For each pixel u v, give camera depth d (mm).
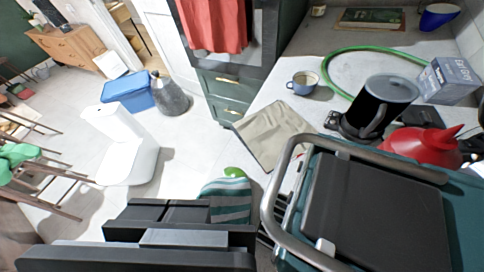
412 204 120
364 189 130
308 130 488
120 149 1336
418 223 113
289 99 582
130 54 2563
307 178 154
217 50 794
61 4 2329
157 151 1655
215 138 1666
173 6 814
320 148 170
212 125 1778
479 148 231
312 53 723
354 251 110
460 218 120
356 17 791
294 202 154
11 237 1186
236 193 268
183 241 71
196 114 1922
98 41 2532
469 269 104
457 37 616
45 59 3458
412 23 732
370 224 117
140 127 1390
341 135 458
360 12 813
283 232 119
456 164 209
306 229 121
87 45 2433
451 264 107
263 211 129
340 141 156
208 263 62
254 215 382
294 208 146
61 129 2182
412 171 132
